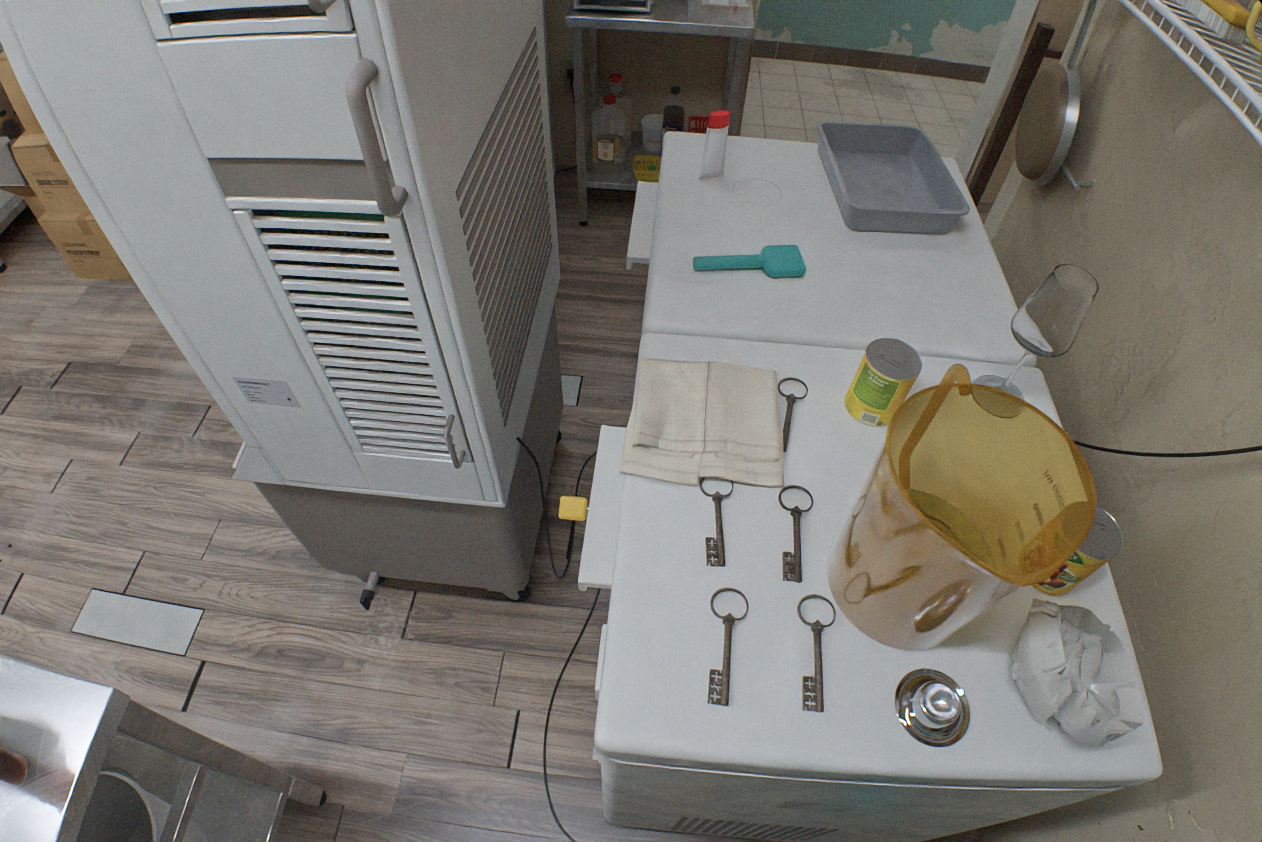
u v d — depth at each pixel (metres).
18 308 2.316
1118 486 1.050
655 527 0.816
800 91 3.352
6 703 0.715
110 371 2.116
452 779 1.402
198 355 0.903
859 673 0.708
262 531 1.764
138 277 0.785
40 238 2.591
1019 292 1.434
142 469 1.877
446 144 0.690
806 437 0.904
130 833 1.103
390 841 1.320
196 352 0.898
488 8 0.775
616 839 1.337
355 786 1.385
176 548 1.723
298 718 1.469
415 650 1.577
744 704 0.688
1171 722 0.851
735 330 1.032
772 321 1.042
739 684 0.701
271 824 1.144
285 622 1.610
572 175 2.825
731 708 0.686
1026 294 1.403
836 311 1.059
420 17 0.578
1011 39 2.304
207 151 0.631
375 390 0.926
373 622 1.617
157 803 0.993
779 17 3.409
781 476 0.855
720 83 2.512
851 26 3.395
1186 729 0.818
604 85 2.568
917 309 1.066
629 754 0.669
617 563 0.790
